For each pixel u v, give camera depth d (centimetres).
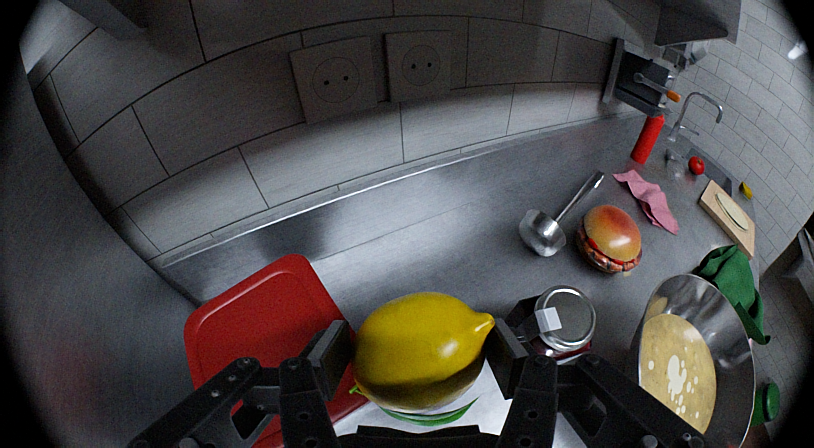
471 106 33.5
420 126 32.2
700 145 67.0
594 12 28.4
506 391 7.5
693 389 11.5
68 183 8.6
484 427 19.1
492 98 34.0
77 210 9.9
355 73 22.9
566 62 34.6
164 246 23.9
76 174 10.9
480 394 21.9
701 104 58.6
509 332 9.3
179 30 11.9
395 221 38.0
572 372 6.3
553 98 39.5
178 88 15.3
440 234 38.6
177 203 22.1
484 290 31.3
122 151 14.5
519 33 27.7
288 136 25.1
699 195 42.6
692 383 12.1
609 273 30.7
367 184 32.2
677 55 41.9
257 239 28.3
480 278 32.6
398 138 32.0
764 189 33.8
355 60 22.0
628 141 63.1
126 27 6.8
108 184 14.8
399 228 39.5
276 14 16.1
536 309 19.2
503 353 8.4
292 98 22.6
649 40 39.4
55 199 6.7
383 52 23.5
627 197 42.9
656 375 15.0
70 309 6.4
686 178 48.6
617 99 44.5
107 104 10.7
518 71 32.3
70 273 7.6
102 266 12.5
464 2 22.2
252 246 28.6
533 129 42.8
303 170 28.8
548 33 29.1
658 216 37.7
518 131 41.3
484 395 21.7
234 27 14.9
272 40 17.6
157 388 13.5
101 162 13.1
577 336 16.6
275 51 18.5
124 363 10.7
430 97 29.9
